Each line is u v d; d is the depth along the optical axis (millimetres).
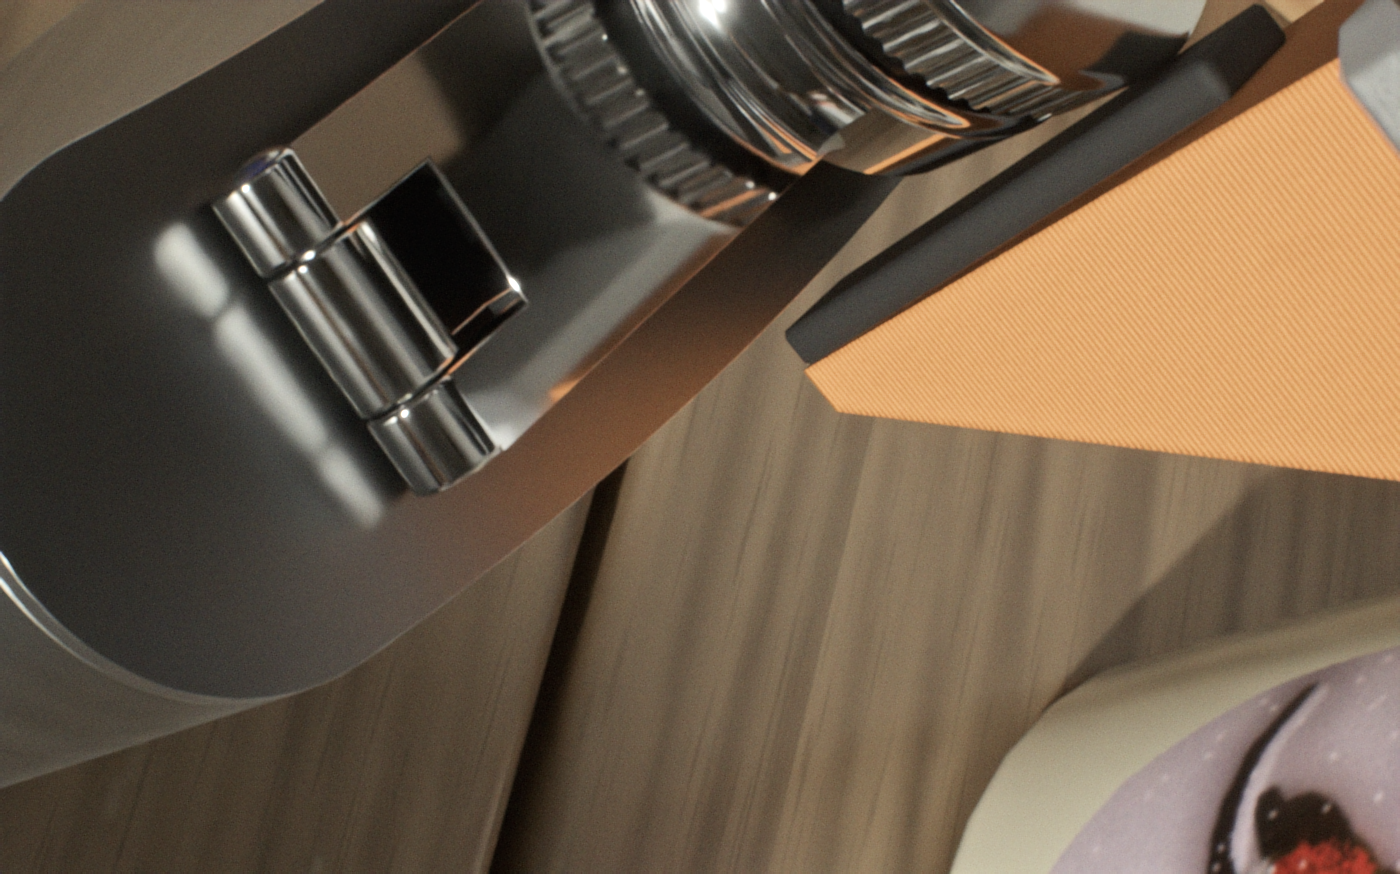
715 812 251
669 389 116
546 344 106
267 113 107
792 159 116
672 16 114
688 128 113
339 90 109
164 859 217
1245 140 107
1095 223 116
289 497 104
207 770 221
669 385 116
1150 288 117
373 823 230
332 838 227
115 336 101
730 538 260
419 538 107
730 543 260
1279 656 250
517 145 108
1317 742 233
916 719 269
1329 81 102
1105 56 114
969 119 117
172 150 104
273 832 224
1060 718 269
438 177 105
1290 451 117
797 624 262
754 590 260
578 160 109
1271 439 117
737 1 114
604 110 111
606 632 250
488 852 237
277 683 102
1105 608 288
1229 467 305
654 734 249
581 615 252
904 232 283
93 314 100
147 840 217
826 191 124
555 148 109
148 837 217
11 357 98
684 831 249
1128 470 295
